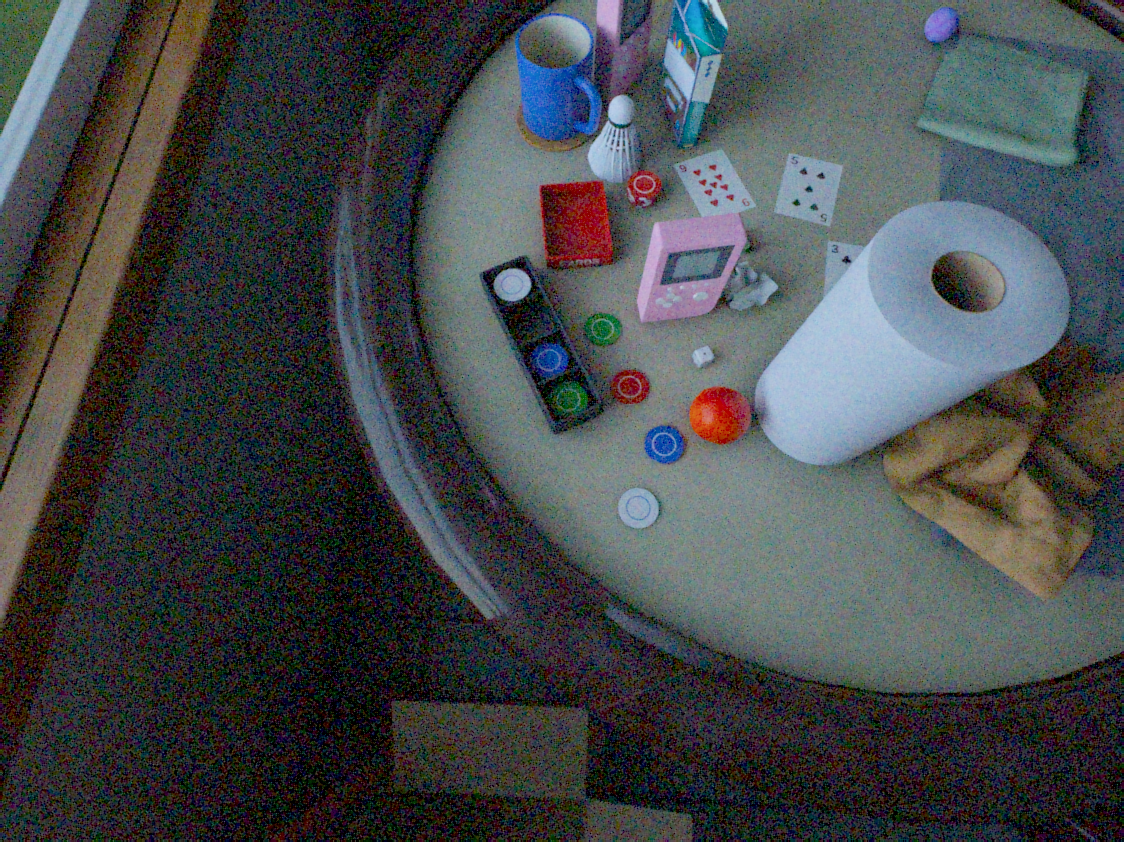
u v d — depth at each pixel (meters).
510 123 0.700
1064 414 0.546
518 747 0.727
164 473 0.674
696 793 1.118
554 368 0.579
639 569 0.531
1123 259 0.633
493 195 0.667
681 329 0.610
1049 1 0.759
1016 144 0.661
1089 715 0.462
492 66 0.730
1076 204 0.657
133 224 0.564
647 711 0.463
